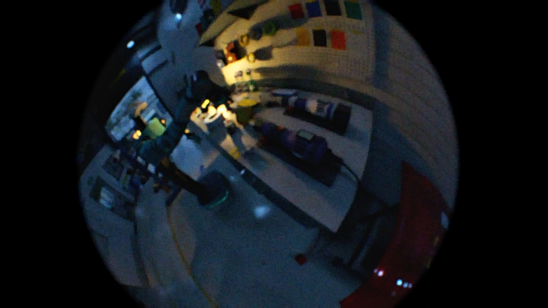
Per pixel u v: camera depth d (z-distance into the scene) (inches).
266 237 38.78
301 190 12.15
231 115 27.76
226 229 43.83
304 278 24.93
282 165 14.71
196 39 27.46
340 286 17.46
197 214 51.25
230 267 32.45
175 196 63.25
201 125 30.69
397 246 4.80
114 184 43.24
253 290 24.61
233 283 27.24
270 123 15.21
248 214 46.29
